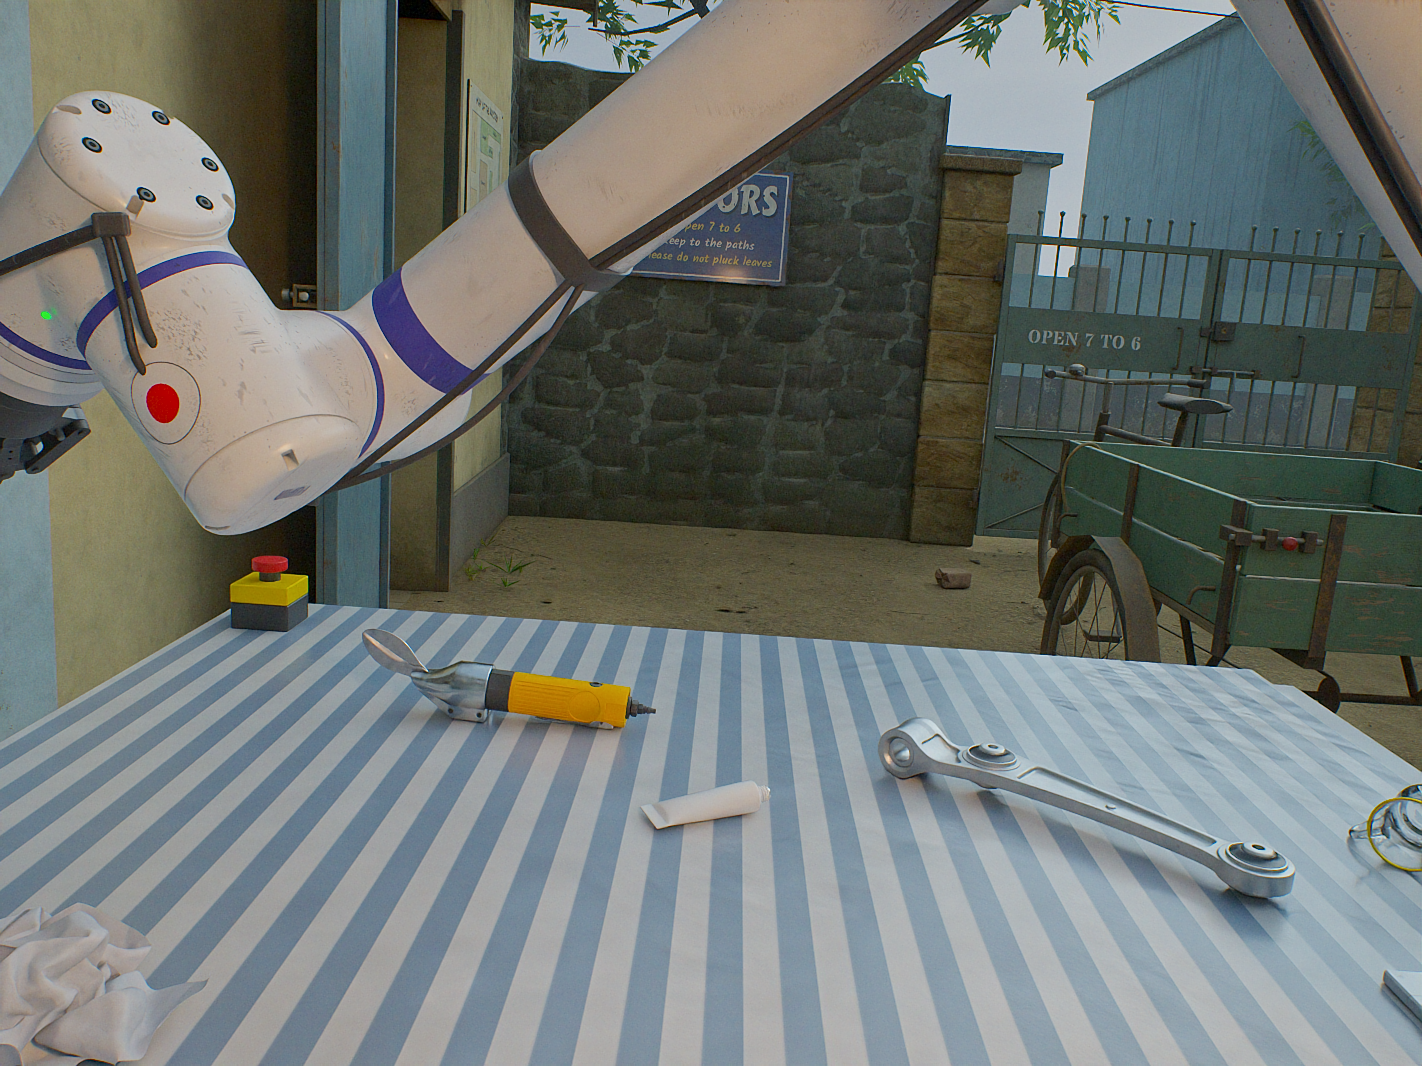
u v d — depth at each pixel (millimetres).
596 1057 642
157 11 1943
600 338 5960
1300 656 2298
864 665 1409
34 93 1603
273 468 607
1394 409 6027
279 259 2583
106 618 1899
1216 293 5865
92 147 598
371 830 892
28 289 631
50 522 1712
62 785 933
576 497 6123
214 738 1049
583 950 747
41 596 1700
